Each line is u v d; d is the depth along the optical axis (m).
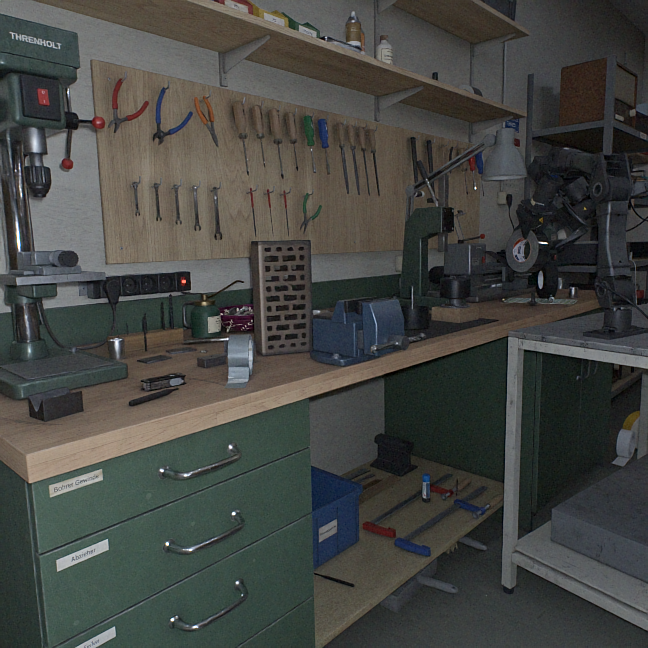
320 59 1.681
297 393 0.984
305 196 1.858
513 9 2.439
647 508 1.600
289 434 1.012
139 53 1.441
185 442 0.850
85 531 0.746
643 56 4.599
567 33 3.427
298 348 1.221
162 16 1.338
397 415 2.297
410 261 1.975
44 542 0.707
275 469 0.993
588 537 1.530
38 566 0.711
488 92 2.778
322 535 1.497
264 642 1.010
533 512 2.059
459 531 1.668
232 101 1.638
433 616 1.529
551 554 1.554
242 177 1.688
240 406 0.892
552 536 1.619
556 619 1.506
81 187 1.362
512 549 1.591
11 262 1.062
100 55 1.368
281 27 1.458
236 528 0.884
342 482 1.646
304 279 1.206
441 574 1.719
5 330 1.249
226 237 1.663
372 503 1.857
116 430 0.741
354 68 1.776
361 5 2.043
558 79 3.387
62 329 1.340
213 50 1.582
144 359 1.172
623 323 1.400
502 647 1.408
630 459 2.564
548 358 1.884
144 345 1.314
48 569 0.714
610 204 1.405
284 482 1.013
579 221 1.681
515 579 1.618
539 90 3.205
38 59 0.923
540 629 1.469
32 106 0.906
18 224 1.055
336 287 2.047
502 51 2.847
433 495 1.905
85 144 1.360
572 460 2.150
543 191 1.688
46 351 1.111
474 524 1.720
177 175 1.526
